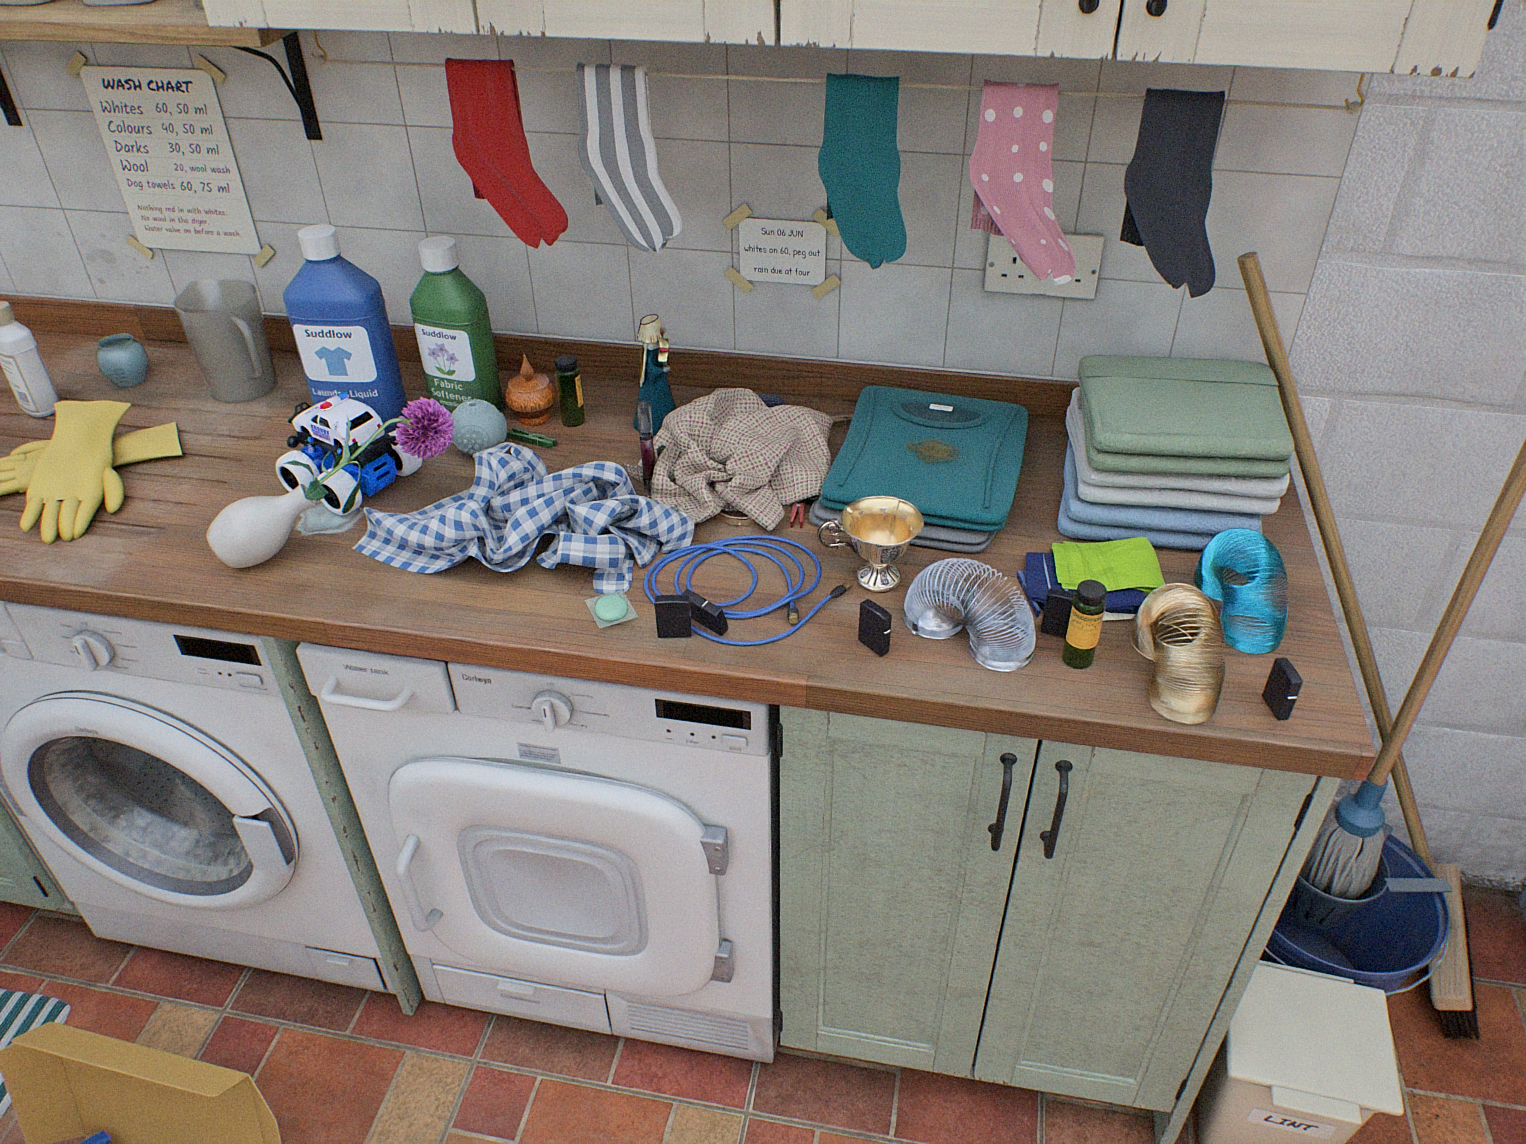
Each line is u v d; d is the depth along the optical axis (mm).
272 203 1678
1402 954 1818
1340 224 1418
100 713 1521
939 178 1470
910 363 1639
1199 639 1207
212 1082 1473
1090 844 1329
